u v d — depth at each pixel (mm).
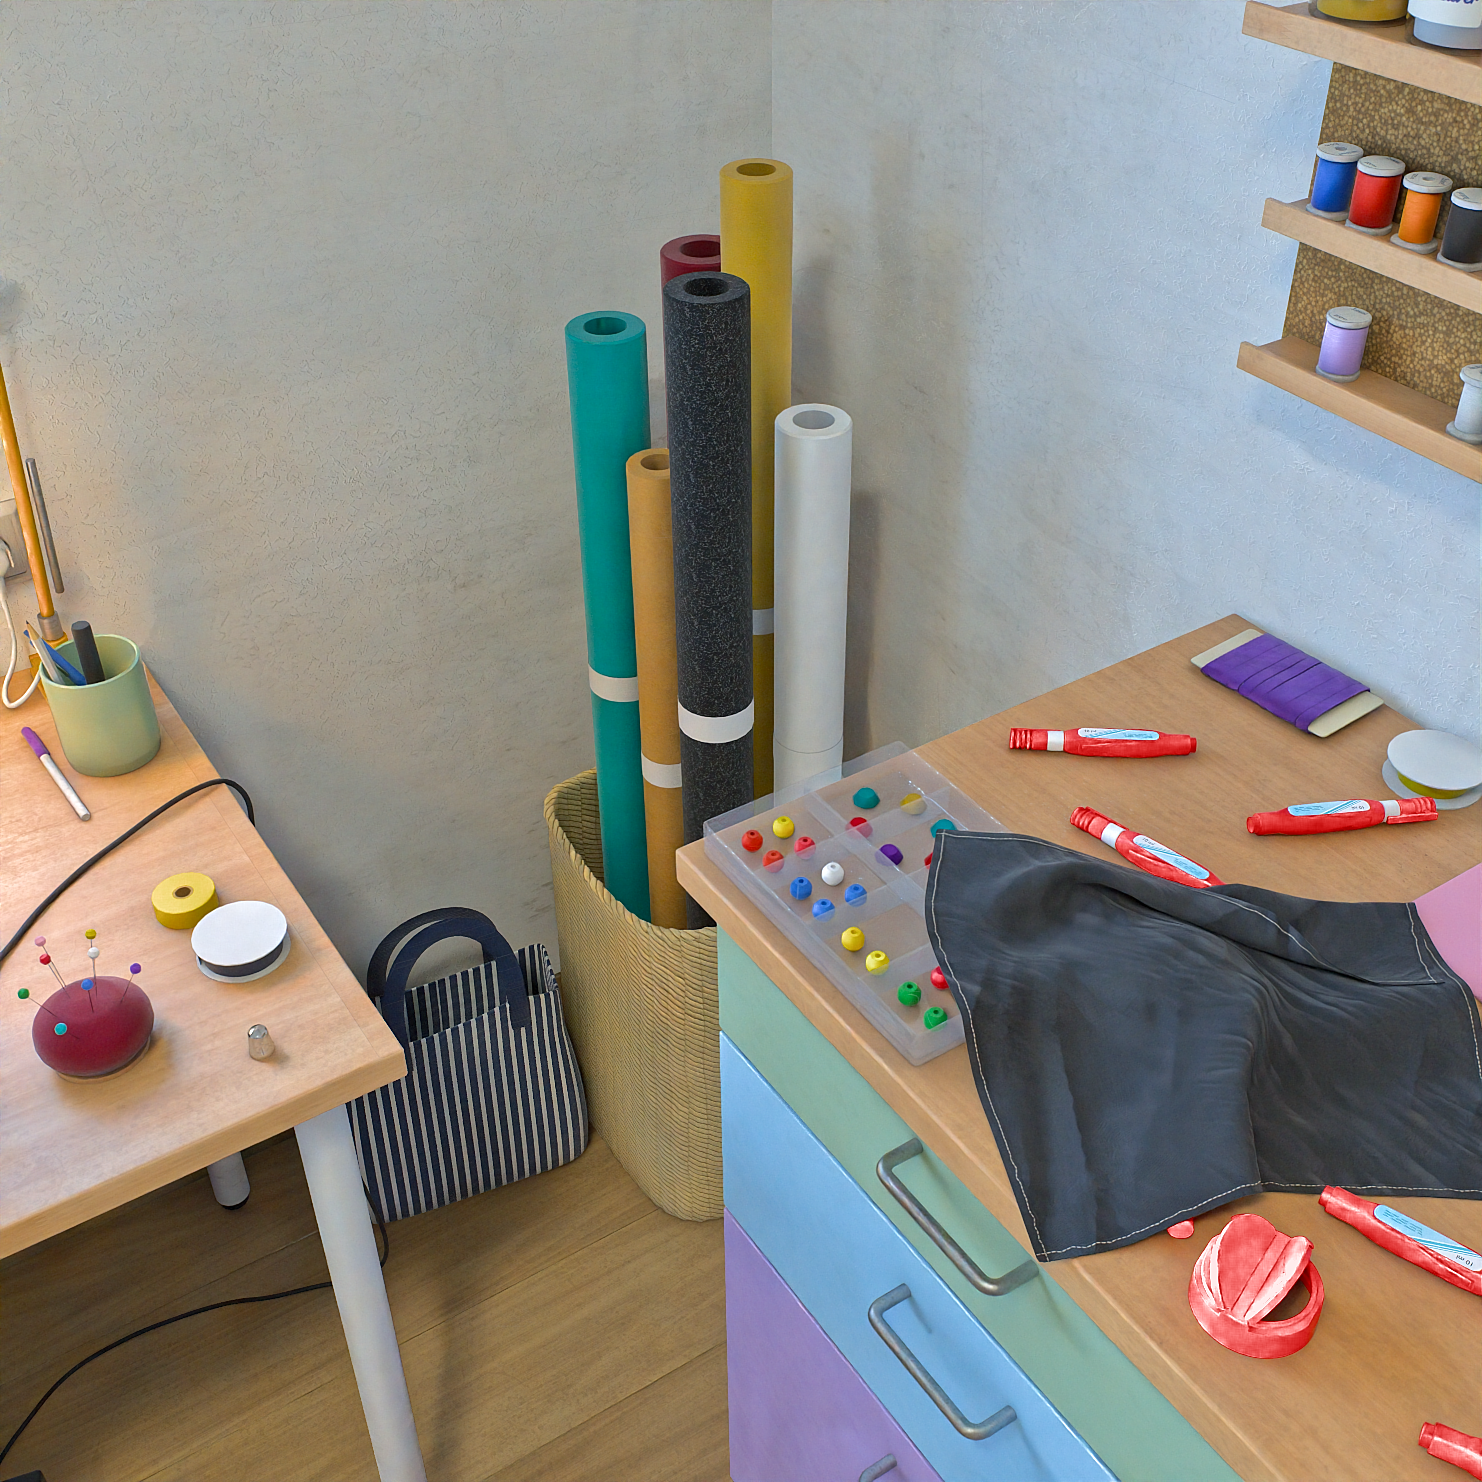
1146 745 1267
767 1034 1236
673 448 1485
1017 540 1667
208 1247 1995
